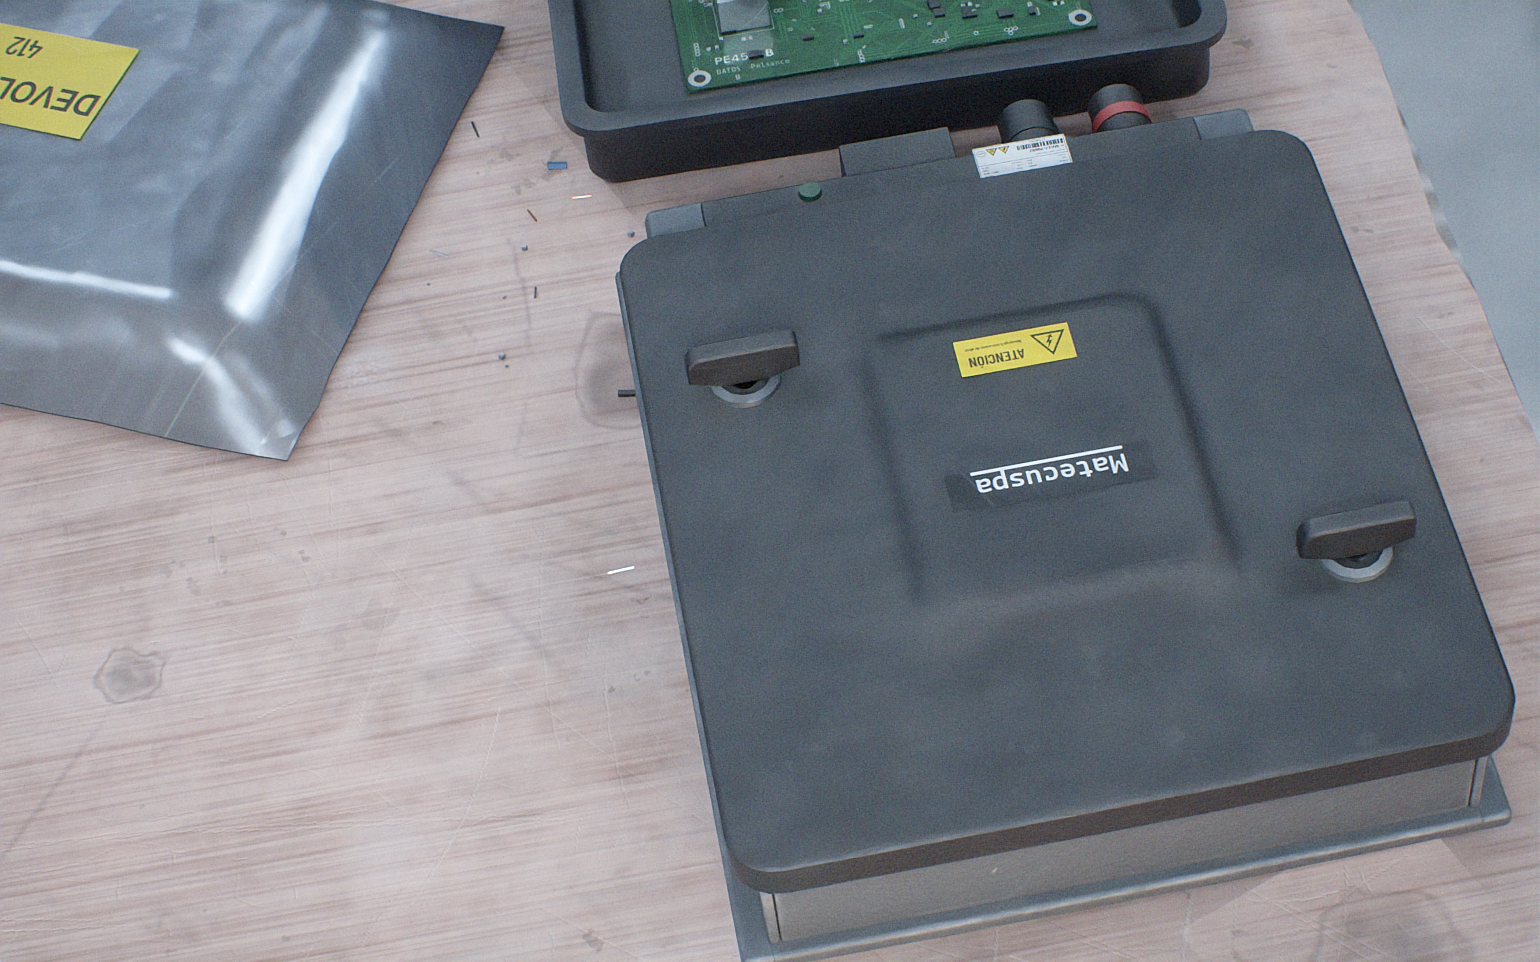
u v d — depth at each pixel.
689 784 0.828
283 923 0.811
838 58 0.981
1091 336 0.824
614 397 0.911
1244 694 0.761
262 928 0.811
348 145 0.952
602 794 0.828
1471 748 0.753
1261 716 0.756
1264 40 0.979
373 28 0.973
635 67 0.989
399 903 0.812
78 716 0.857
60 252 0.922
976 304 0.844
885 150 0.913
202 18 0.979
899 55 0.980
